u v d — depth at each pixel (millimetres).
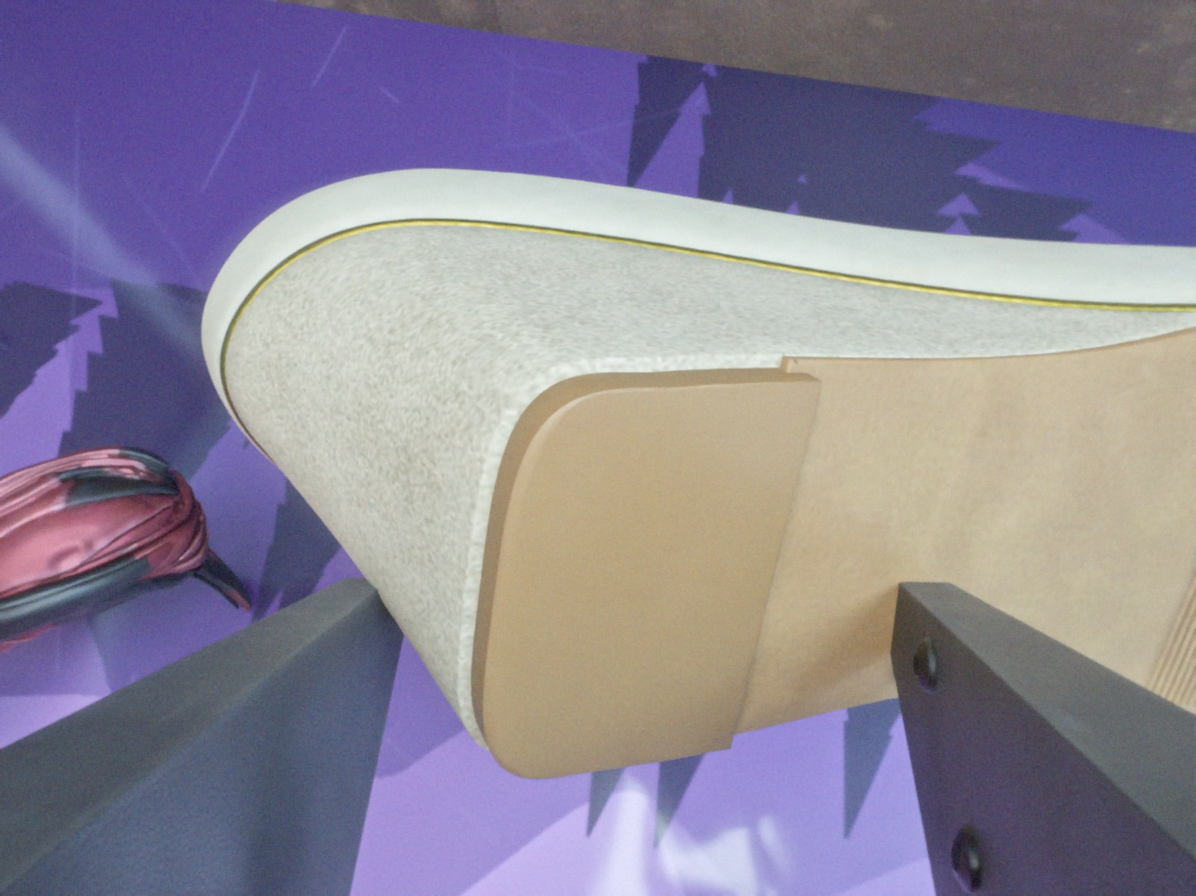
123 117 586
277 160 556
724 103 530
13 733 436
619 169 521
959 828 96
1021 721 80
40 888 55
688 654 106
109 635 450
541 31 561
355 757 111
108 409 501
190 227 544
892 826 375
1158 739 71
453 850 392
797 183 503
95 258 543
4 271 548
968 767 94
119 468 342
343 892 107
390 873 392
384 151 548
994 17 460
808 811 381
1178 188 472
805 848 376
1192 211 466
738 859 377
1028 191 483
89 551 323
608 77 549
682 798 389
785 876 373
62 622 336
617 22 537
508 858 388
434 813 399
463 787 402
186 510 356
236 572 454
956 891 98
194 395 498
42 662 448
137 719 77
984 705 89
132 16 622
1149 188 475
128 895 64
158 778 68
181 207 551
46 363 518
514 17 558
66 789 64
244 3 613
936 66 496
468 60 568
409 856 393
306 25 598
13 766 68
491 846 391
